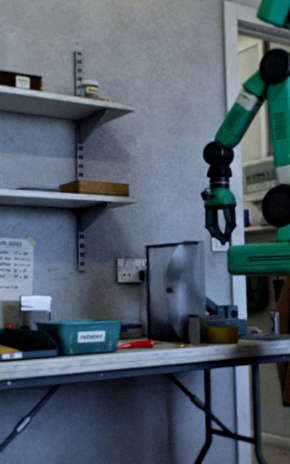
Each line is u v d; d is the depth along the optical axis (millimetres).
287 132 1938
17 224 2434
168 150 2811
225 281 2919
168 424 2710
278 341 2198
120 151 2687
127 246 2671
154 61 2808
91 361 1831
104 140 2652
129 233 2681
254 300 4134
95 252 2593
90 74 2641
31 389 2415
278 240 1903
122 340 2377
